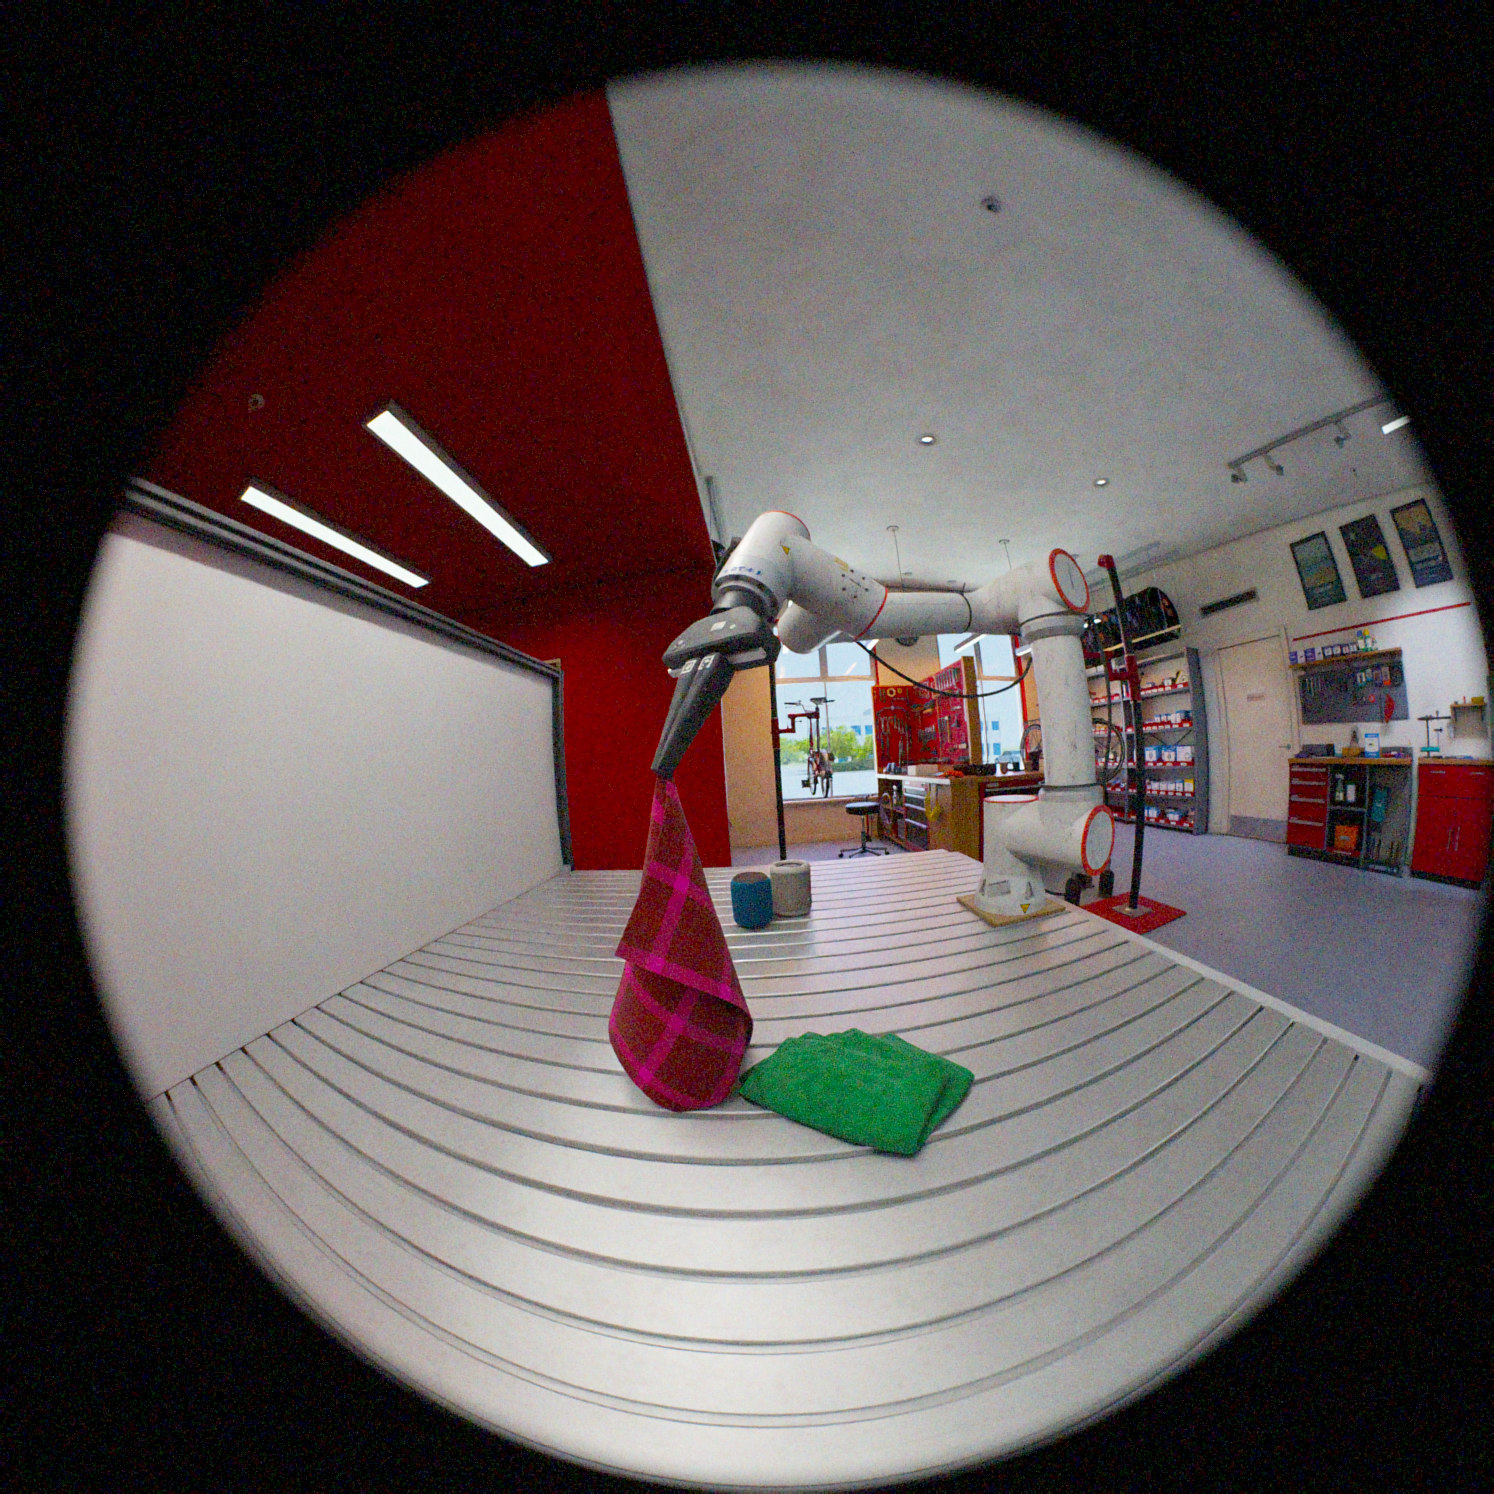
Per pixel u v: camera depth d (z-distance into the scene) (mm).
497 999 436
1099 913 1982
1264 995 202
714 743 2543
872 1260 125
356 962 373
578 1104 279
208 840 136
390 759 525
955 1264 108
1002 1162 184
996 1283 83
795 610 526
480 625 2453
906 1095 251
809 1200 184
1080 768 527
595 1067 334
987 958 527
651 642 2511
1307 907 962
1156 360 724
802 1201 183
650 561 2327
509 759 949
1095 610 4525
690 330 1153
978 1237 125
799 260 753
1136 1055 241
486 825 828
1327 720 1355
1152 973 357
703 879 338
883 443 2218
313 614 311
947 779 3141
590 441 1173
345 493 793
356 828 431
